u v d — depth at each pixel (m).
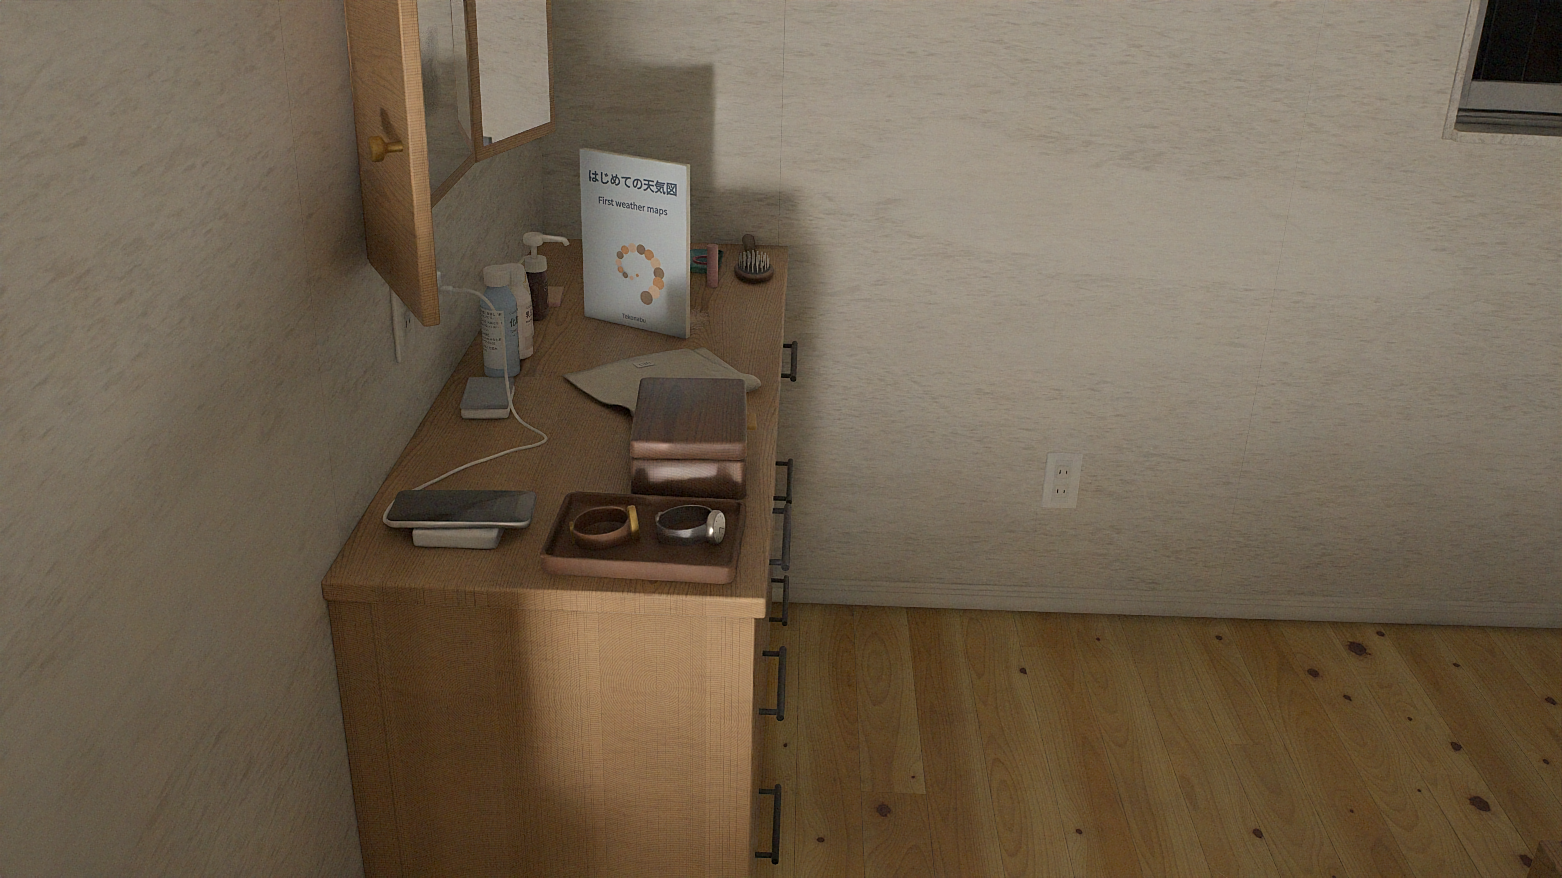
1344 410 2.636
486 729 1.465
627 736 1.463
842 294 2.572
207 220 1.088
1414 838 2.223
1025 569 2.805
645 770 1.481
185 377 1.059
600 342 2.005
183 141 1.038
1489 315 2.545
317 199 1.337
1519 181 2.438
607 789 1.494
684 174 1.924
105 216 0.924
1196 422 2.656
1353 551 2.763
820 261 2.547
